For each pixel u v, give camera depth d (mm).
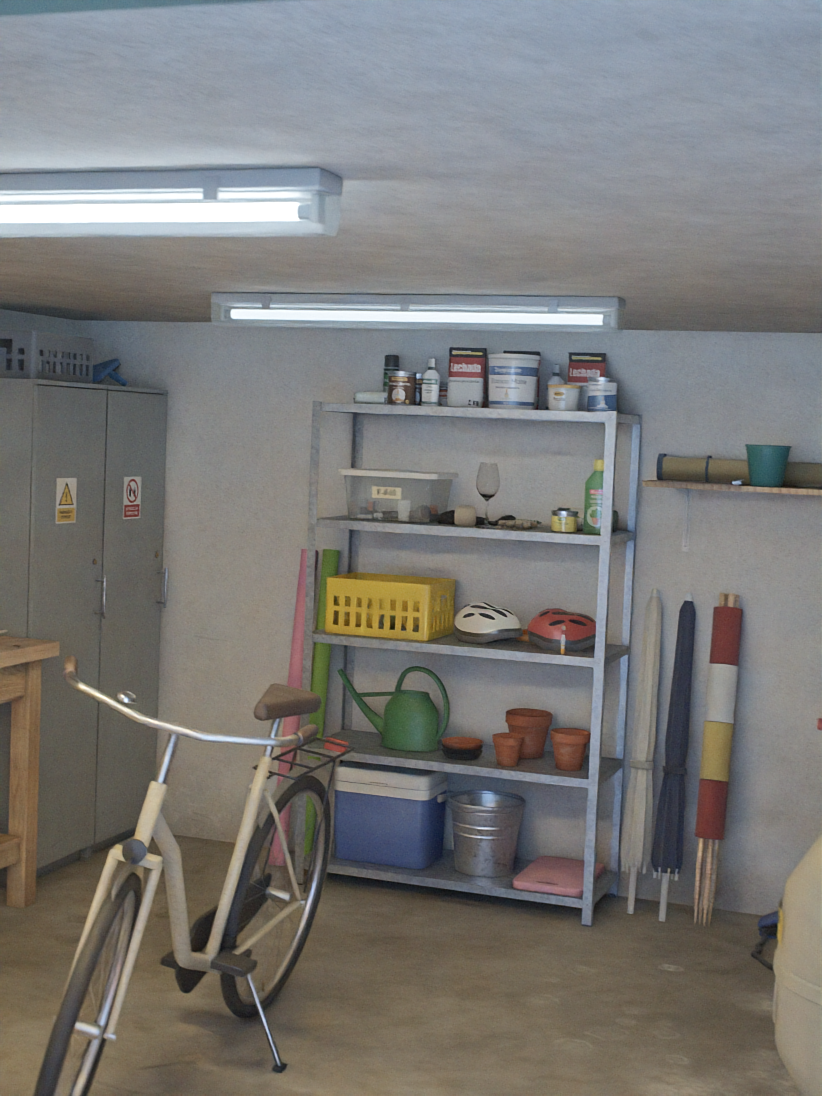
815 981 3523
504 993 4788
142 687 6329
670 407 5727
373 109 2032
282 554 6266
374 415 6109
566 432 5860
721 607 5607
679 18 1540
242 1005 4363
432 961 5053
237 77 1880
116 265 4185
